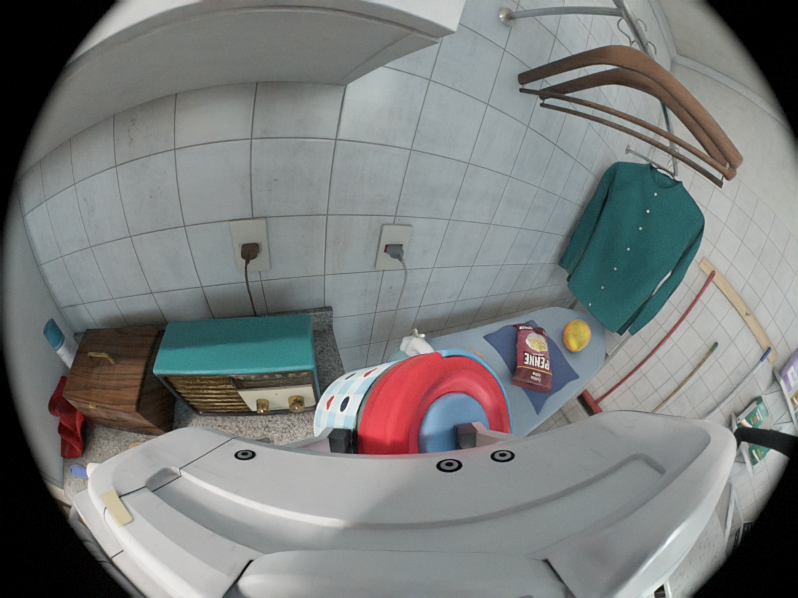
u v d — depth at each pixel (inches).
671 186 16.76
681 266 17.06
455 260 26.99
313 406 16.76
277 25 2.34
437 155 17.56
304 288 20.77
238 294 17.76
